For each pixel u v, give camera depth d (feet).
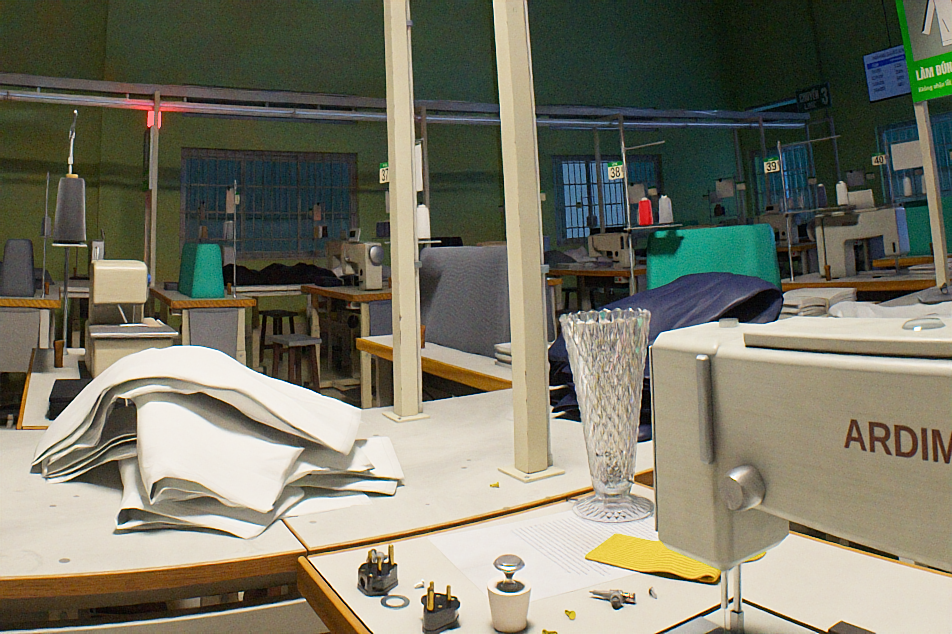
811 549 2.203
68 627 2.332
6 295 13.361
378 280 16.505
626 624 1.947
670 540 1.801
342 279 18.171
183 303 14.111
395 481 3.470
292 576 2.763
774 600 1.919
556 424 4.421
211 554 2.644
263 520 2.965
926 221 12.535
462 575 2.419
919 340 1.292
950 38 7.810
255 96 20.538
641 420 4.199
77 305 18.723
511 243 3.840
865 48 33.499
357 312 16.433
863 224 10.584
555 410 4.598
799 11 37.207
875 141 32.471
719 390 1.750
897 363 1.320
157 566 2.511
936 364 1.239
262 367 20.059
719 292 4.475
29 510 2.972
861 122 33.342
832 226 11.136
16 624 2.307
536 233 3.816
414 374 4.917
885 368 1.337
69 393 4.804
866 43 33.465
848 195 11.189
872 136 32.662
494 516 3.024
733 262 8.759
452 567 2.493
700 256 9.312
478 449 4.016
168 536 2.806
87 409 3.635
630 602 2.080
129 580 2.449
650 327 4.645
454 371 6.703
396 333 5.009
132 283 6.406
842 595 1.849
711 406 1.755
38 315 13.026
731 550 1.639
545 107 24.042
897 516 1.234
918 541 1.178
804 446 1.483
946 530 1.129
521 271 3.731
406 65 5.495
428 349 7.823
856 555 2.078
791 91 37.676
